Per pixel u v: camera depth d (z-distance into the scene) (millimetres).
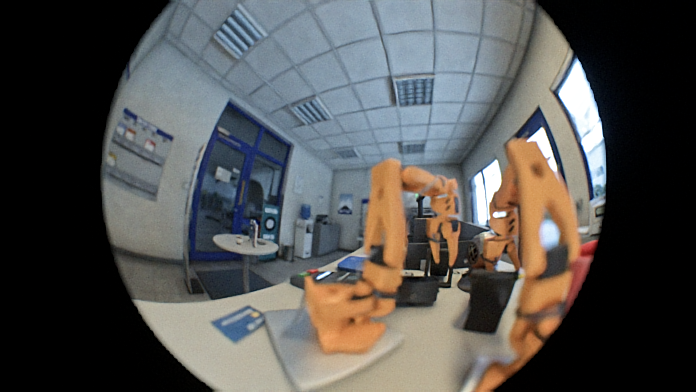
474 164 2972
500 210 170
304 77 1715
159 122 643
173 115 844
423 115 2303
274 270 2014
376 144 3504
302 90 1959
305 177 3914
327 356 77
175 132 932
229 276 1261
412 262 431
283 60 1398
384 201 189
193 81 1001
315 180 4371
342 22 971
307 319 143
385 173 199
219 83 1468
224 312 97
